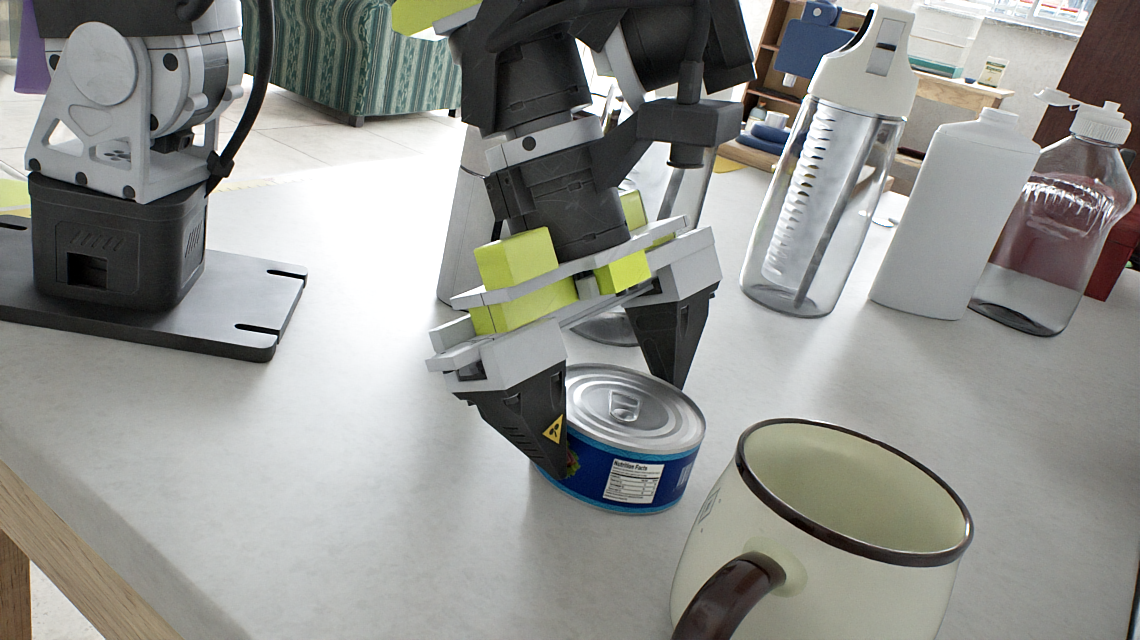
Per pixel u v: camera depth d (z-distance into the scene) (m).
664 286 0.470
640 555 0.412
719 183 1.108
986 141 0.723
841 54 0.662
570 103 0.411
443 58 4.461
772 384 0.606
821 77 0.672
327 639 0.332
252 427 0.447
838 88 0.658
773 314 0.728
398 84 4.278
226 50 0.485
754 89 5.426
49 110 0.474
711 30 0.377
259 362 0.504
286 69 4.352
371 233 0.724
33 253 0.506
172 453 0.416
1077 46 1.612
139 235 0.493
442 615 0.354
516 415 0.399
